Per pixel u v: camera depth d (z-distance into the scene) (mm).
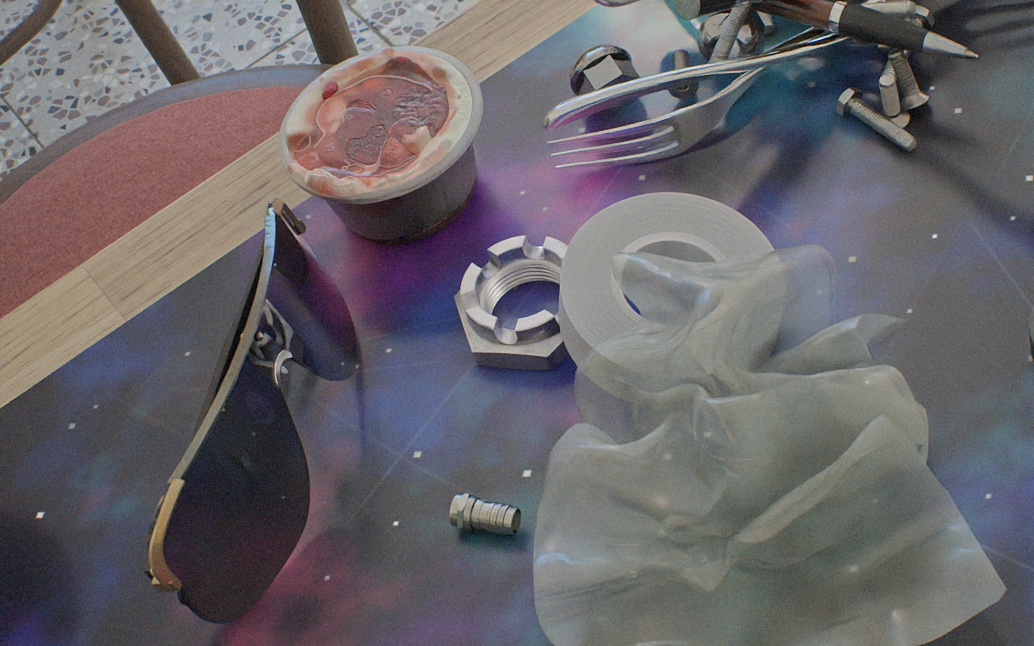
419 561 706
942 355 710
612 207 735
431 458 731
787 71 807
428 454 733
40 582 735
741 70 790
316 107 794
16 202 1274
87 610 723
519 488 715
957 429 690
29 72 2096
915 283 731
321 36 1330
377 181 763
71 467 765
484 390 745
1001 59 787
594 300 714
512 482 718
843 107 779
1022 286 720
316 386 763
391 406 749
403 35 2002
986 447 684
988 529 665
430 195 773
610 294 716
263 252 764
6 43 1715
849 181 767
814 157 777
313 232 810
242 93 1289
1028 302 715
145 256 824
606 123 811
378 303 781
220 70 2031
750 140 790
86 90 2058
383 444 740
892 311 726
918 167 763
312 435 749
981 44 794
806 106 794
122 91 2045
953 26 803
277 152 843
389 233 786
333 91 795
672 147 790
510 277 765
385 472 732
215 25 2074
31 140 2032
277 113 1268
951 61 792
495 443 729
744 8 787
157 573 677
